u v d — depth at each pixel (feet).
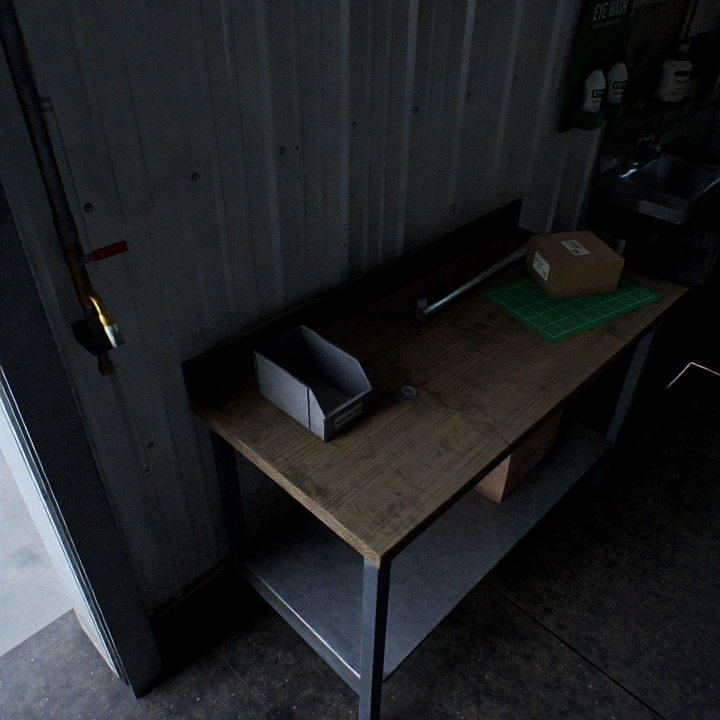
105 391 4.503
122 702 5.802
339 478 4.233
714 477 8.117
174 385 4.942
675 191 9.208
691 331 10.750
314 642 5.528
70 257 3.567
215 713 5.737
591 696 5.914
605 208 8.766
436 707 5.809
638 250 11.539
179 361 4.854
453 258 6.658
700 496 7.861
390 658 5.371
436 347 5.436
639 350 6.692
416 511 4.023
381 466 4.326
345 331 5.605
